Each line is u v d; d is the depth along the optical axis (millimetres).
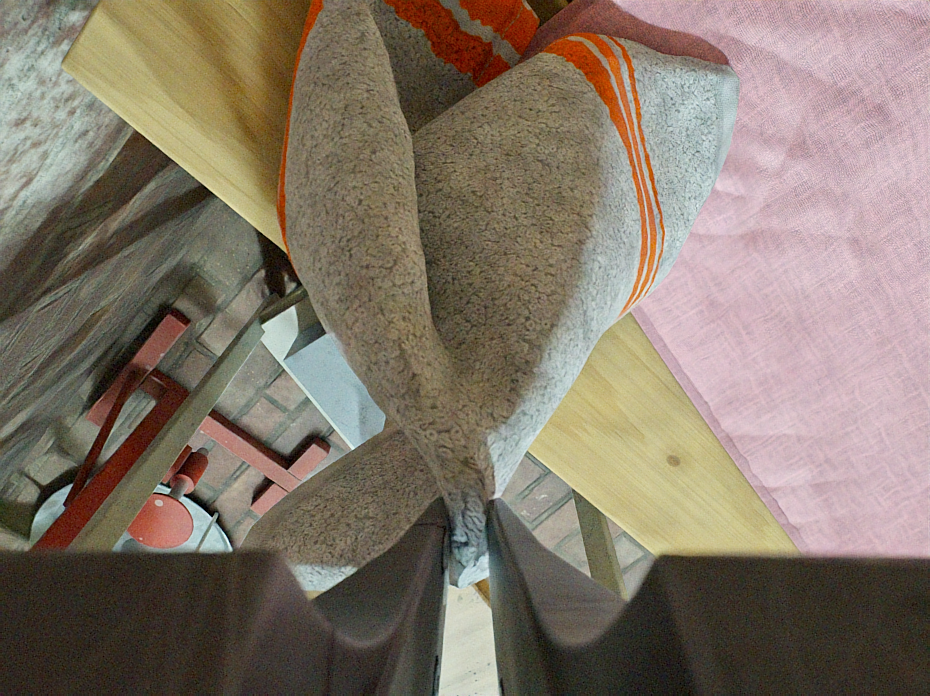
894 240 288
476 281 161
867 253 290
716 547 363
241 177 282
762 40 256
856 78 260
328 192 160
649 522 356
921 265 292
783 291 298
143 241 802
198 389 874
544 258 162
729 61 259
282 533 177
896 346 309
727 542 361
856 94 261
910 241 288
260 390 1308
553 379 146
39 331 676
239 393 1311
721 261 293
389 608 75
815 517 352
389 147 164
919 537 356
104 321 973
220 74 265
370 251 144
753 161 275
